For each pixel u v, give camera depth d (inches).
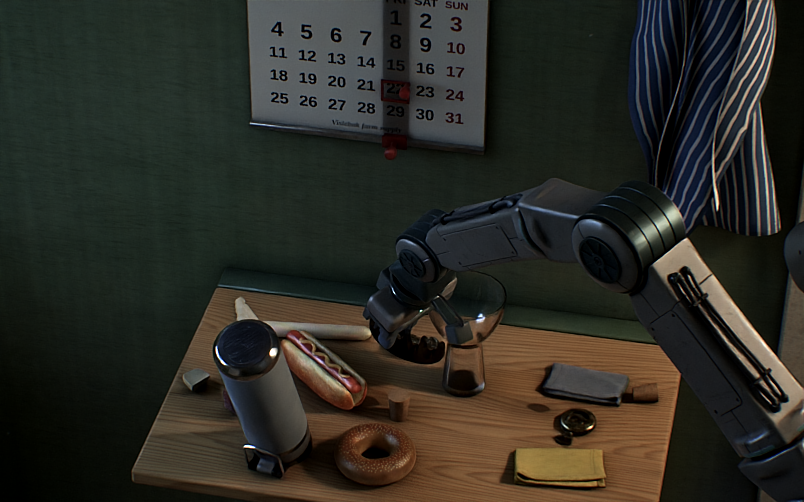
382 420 109.64
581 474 105.63
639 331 115.52
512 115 110.37
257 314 116.78
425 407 110.46
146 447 107.94
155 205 118.83
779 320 114.27
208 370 112.90
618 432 108.82
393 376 112.49
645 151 106.75
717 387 88.00
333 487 105.55
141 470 106.55
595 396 110.49
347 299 117.86
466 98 110.02
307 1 108.66
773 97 106.38
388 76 110.26
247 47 111.42
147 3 111.14
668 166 107.49
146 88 114.32
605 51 106.96
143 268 121.68
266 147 114.90
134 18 111.86
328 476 106.20
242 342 99.69
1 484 134.67
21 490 134.58
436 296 102.58
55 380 128.31
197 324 123.25
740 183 107.80
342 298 117.93
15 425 131.29
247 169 116.02
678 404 119.10
